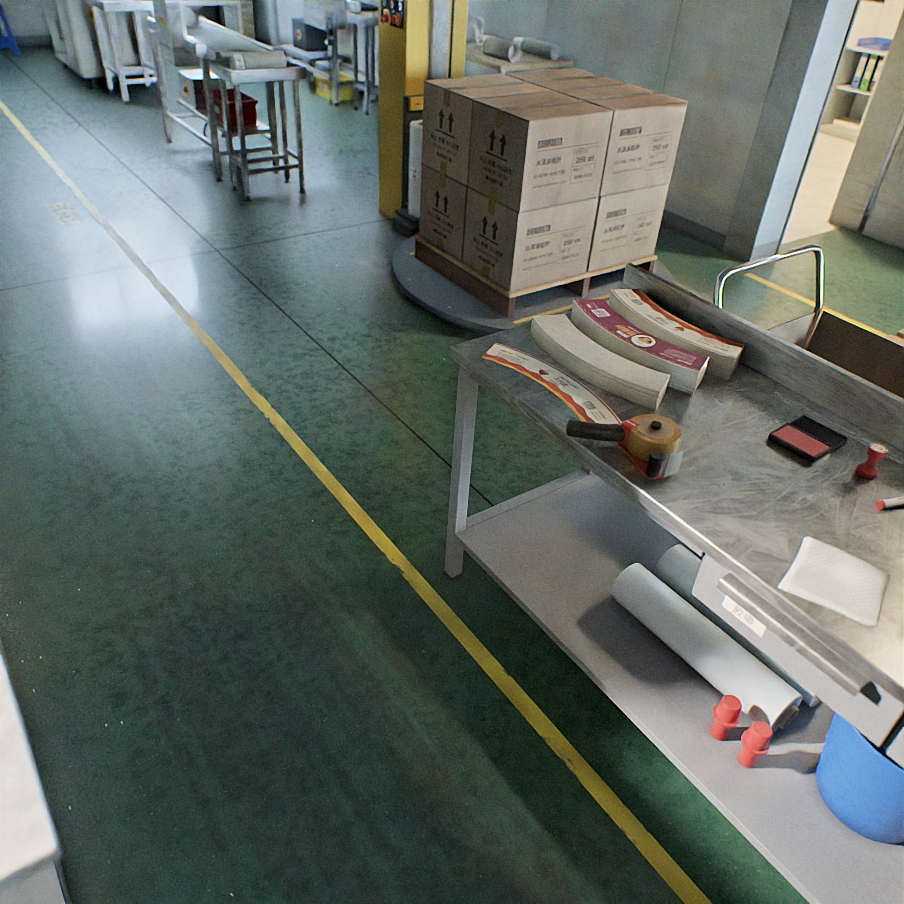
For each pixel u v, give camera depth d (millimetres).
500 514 2334
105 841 1689
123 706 1959
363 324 3686
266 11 8657
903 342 3047
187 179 5204
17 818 775
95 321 3556
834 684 1288
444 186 3763
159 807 1756
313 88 7566
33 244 4205
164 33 4985
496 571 2141
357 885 1646
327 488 2695
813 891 1497
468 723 1978
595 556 2212
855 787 1529
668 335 1923
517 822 1777
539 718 2001
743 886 1692
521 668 2126
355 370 3343
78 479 2656
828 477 1573
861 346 2440
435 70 4279
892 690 1176
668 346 1861
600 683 1868
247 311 3724
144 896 1604
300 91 7433
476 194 3579
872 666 1192
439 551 2476
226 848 1692
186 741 1892
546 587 2103
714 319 1965
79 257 4105
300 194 5097
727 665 1796
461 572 2384
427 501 2671
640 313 1997
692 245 4772
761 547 1391
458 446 2078
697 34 4409
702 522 1437
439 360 3454
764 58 4131
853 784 1532
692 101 4570
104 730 1902
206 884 1630
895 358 2365
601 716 2018
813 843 1573
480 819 1778
